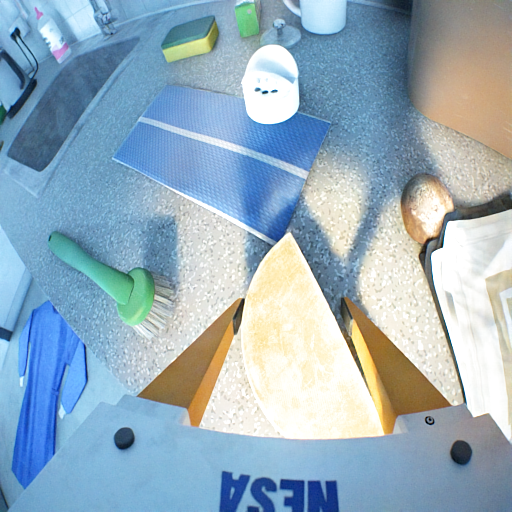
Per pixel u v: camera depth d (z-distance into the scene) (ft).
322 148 0.792
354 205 0.694
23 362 4.428
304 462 0.165
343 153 0.767
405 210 0.590
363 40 0.982
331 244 0.670
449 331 0.492
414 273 0.585
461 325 0.481
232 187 0.800
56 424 3.744
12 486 3.352
